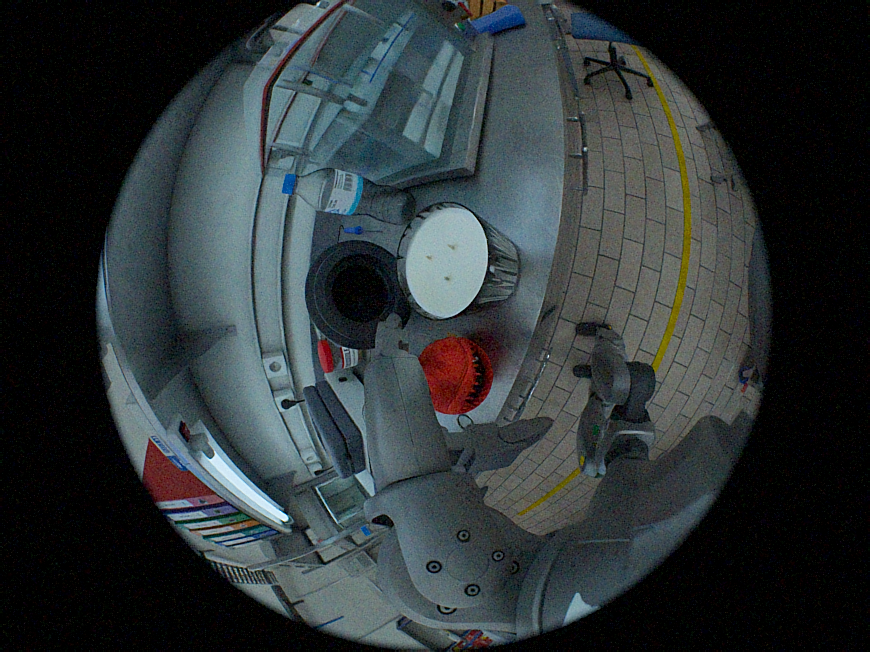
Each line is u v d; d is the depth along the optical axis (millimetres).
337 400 388
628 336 614
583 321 785
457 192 223
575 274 792
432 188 251
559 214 146
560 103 100
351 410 366
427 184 257
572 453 789
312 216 438
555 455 868
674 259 389
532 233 170
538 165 147
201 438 122
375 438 71
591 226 689
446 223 152
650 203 421
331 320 190
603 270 685
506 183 177
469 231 138
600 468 194
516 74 112
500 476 1156
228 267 295
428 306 176
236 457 313
